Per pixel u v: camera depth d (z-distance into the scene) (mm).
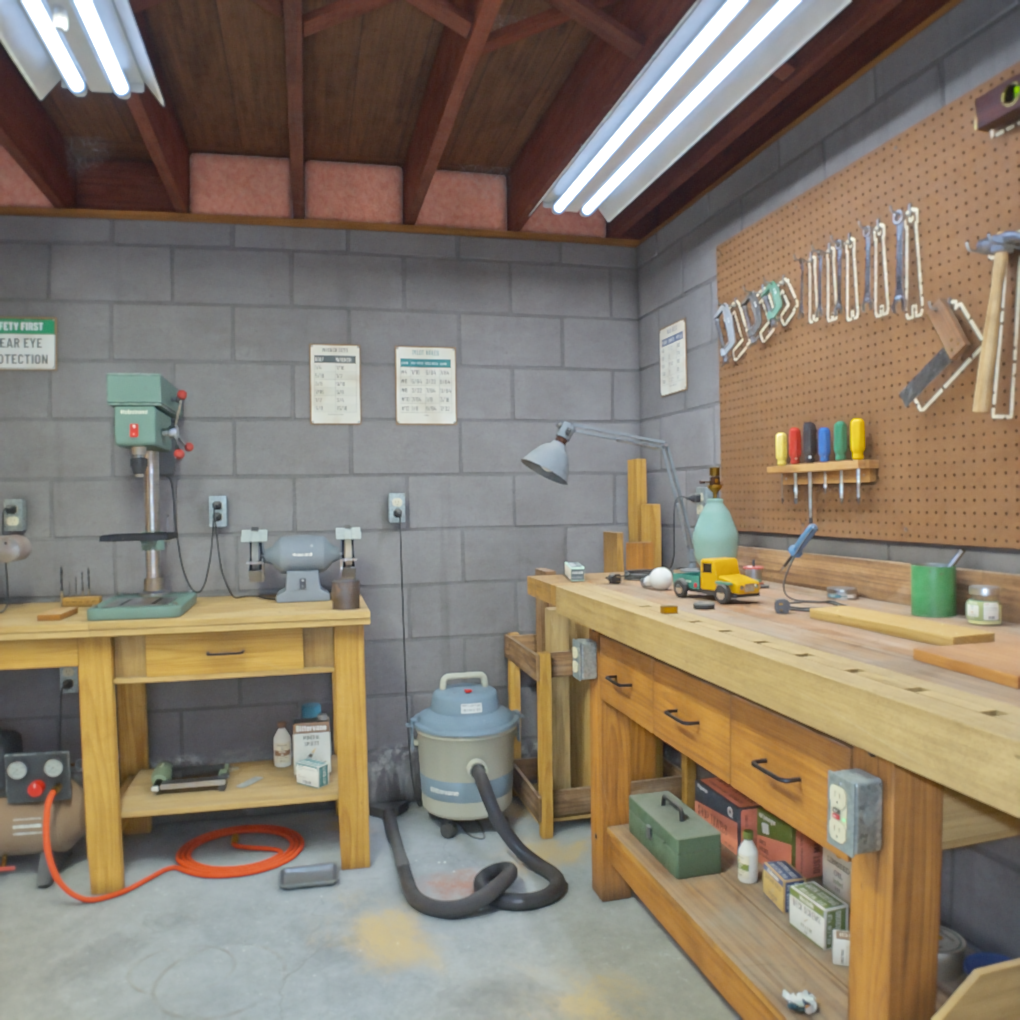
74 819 2317
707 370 2612
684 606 1769
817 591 1985
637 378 3152
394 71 2299
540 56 2233
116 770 2240
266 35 2089
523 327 3039
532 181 2737
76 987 1769
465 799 2583
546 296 3061
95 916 2096
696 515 2708
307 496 2850
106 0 1377
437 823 2743
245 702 2803
